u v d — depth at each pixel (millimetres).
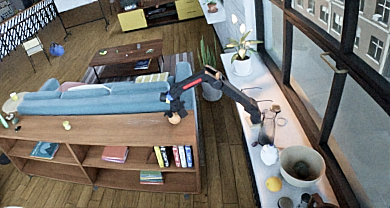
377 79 400
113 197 1714
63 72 4464
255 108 971
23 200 1946
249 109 991
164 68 3285
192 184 1492
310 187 634
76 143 1558
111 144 1429
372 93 407
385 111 358
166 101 1244
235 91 1000
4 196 2049
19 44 8101
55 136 1675
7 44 7599
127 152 1665
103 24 6580
